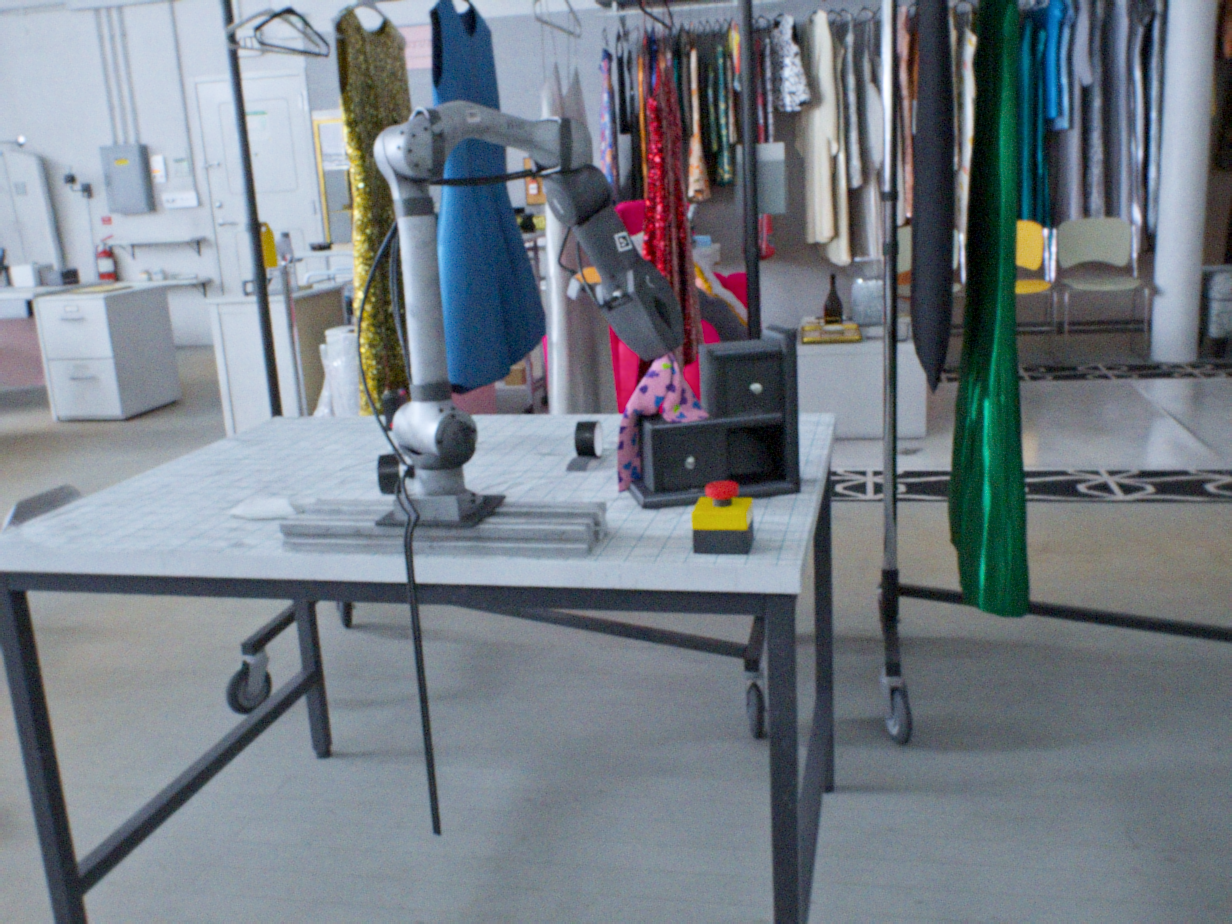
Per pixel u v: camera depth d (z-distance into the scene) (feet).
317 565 4.993
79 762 8.664
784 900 4.914
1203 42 20.567
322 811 7.799
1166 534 12.338
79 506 5.998
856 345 16.893
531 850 7.214
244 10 29.828
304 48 29.758
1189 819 7.139
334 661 10.257
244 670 9.196
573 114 8.721
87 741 8.994
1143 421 17.355
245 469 6.597
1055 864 6.770
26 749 5.649
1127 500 13.533
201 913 6.760
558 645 10.334
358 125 8.333
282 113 30.280
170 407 23.039
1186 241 21.376
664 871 6.921
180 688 9.871
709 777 7.958
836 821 7.342
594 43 28.309
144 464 18.241
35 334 24.349
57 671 10.371
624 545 4.885
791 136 27.925
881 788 7.696
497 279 9.017
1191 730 8.215
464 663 10.062
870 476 15.168
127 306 21.880
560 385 8.271
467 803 7.799
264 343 9.449
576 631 10.627
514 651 10.257
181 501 5.984
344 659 10.288
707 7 26.641
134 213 31.800
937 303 7.571
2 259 23.014
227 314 16.548
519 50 28.703
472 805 7.771
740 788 7.796
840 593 11.191
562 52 28.510
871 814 7.398
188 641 10.902
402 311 9.111
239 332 16.578
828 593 7.334
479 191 8.791
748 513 4.689
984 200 7.969
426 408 4.845
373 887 6.922
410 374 5.041
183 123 30.894
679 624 10.655
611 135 26.542
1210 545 11.928
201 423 21.252
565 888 6.810
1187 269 21.490
